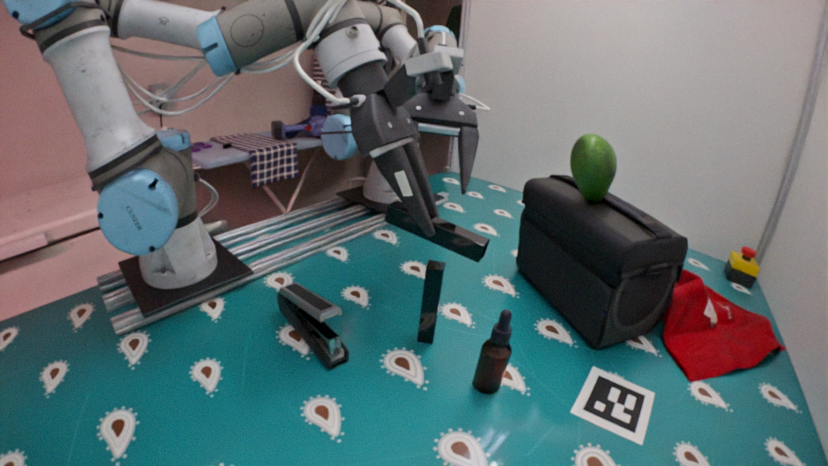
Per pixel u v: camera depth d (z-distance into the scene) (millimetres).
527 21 902
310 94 1978
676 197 787
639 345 450
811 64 478
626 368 408
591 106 871
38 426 227
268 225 689
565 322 502
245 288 518
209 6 1309
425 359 424
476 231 780
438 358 427
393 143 351
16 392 249
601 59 812
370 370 399
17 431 213
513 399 368
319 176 2246
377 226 746
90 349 339
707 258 742
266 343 418
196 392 327
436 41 508
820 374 300
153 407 294
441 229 364
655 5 673
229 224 1813
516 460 294
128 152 284
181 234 447
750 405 321
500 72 1005
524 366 418
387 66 1652
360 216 797
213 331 421
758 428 286
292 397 348
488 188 1073
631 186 861
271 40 308
